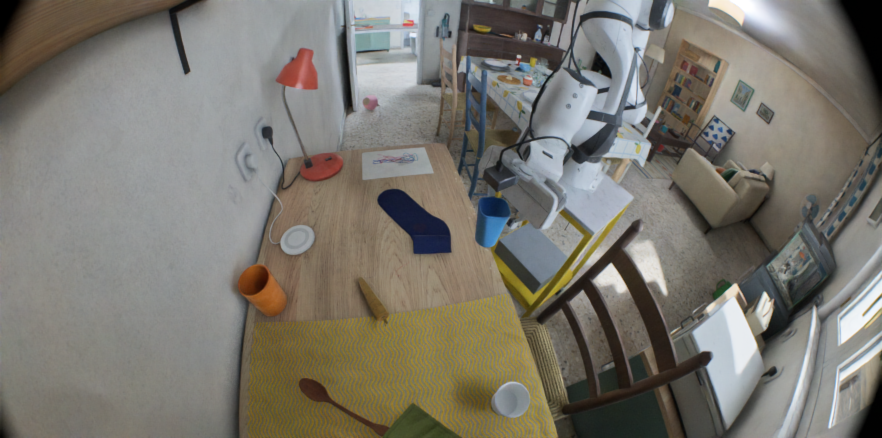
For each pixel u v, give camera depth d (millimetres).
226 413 340
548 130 391
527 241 1260
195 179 375
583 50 3308
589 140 429
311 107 1296
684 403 433
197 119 363
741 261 1669
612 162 1656
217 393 337
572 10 2760
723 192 1572
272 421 370
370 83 3558
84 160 118
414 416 410
